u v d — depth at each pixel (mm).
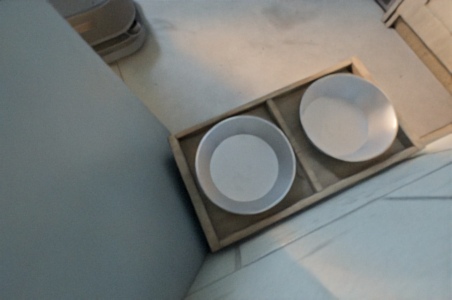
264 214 430
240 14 949
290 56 883
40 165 132
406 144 454
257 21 936
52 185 134
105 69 333
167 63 888
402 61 862
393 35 897
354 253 171
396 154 435
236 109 468
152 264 210
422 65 855
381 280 127
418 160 402
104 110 260
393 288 117
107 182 196
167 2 978
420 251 137
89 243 142
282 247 276
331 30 913
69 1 663
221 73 868
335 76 449
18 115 133
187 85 857
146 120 448
